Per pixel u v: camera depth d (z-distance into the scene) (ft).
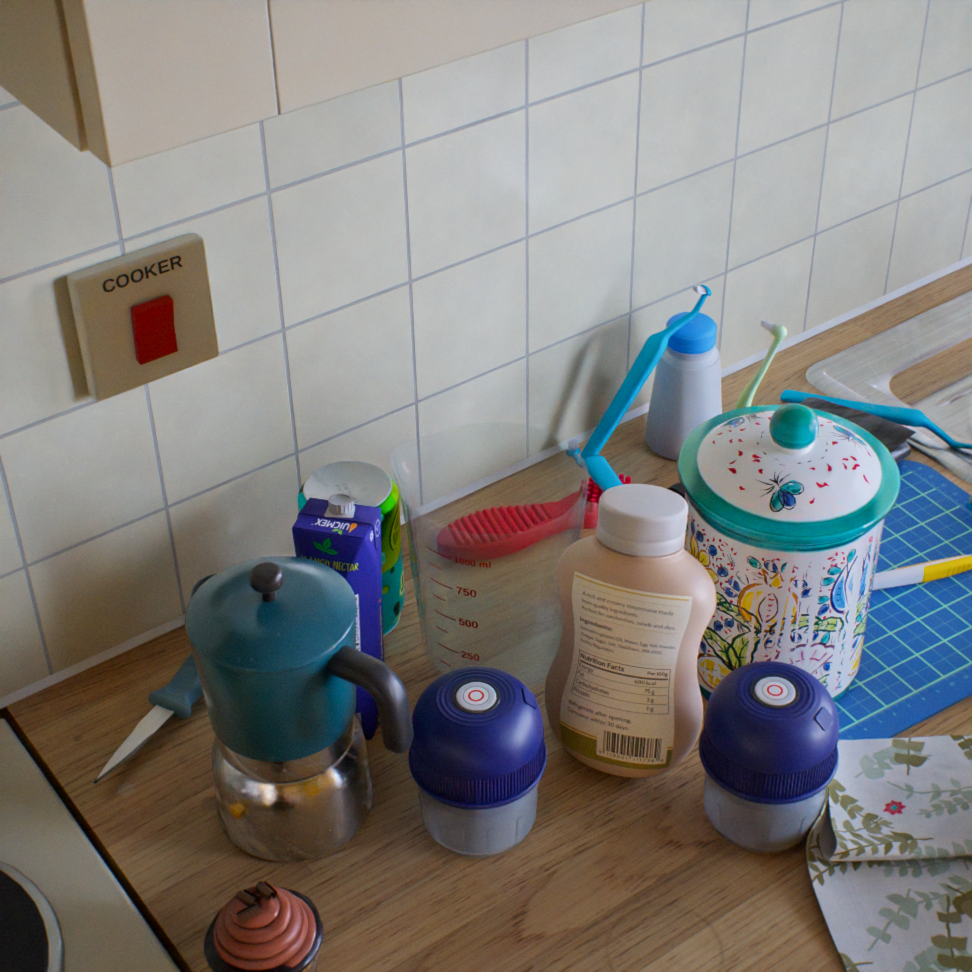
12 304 3.125
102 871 3.224
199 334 3.371
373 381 3.786
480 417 4.062
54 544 3.467
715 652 3.479
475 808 3.107
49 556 3.475
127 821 3.332
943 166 4.706
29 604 3.507
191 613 3.029
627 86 3.806
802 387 4.513
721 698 3.126
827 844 3.237
